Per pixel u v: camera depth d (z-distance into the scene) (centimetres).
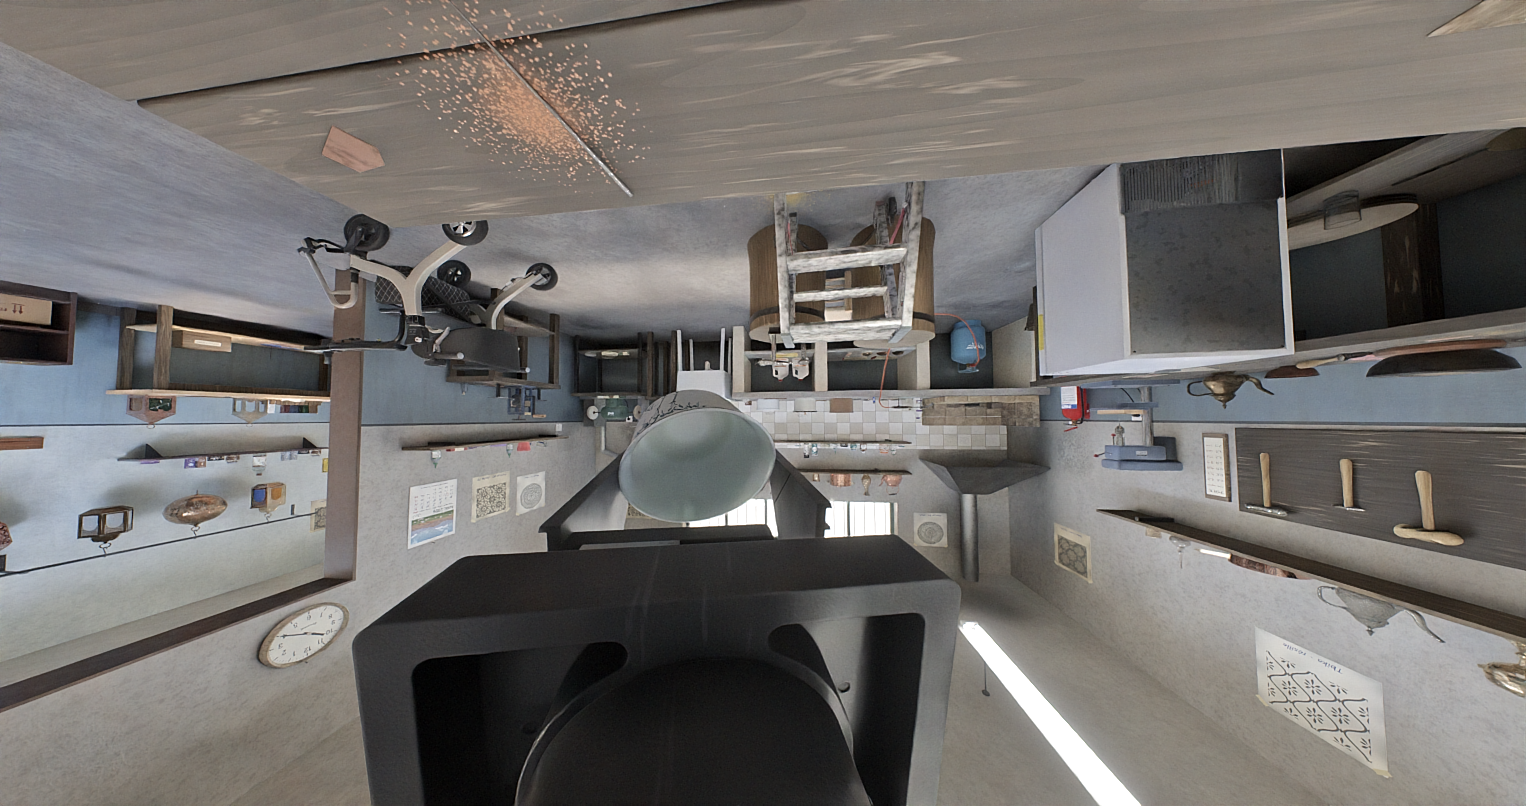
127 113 100.9
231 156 117.5
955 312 296.4
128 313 273.6
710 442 17.7
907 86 21.5
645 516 405.9
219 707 142.7
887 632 7.3
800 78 20.9
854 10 17.5
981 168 28.6
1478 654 111.9
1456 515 114.3
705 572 6.0
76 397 256.6
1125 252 117.8
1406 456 123.5
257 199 140.5
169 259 192.6
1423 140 91.4
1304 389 149.3
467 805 6.0
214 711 141.4
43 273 210.2
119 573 272.3
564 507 8.4
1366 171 101.4
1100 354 126.7
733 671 5.2
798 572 6.1
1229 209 112.1
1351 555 137.2
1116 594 237.2
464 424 250.4
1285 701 155.9
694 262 199.1
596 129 24.6
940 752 6.5
